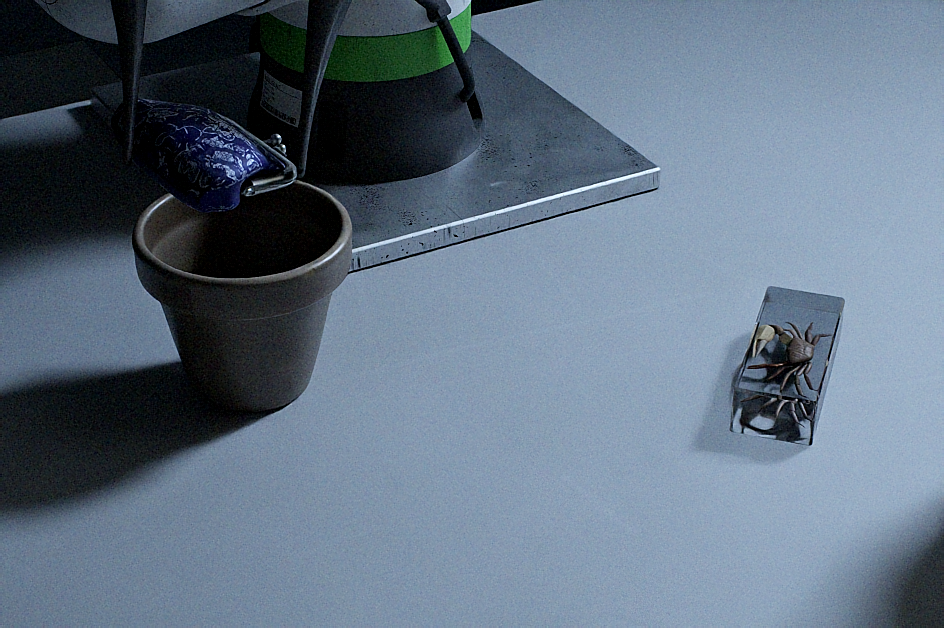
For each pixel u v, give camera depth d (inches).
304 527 40.78
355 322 47.15
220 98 55.31
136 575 39.45
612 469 42.57
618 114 56.26
